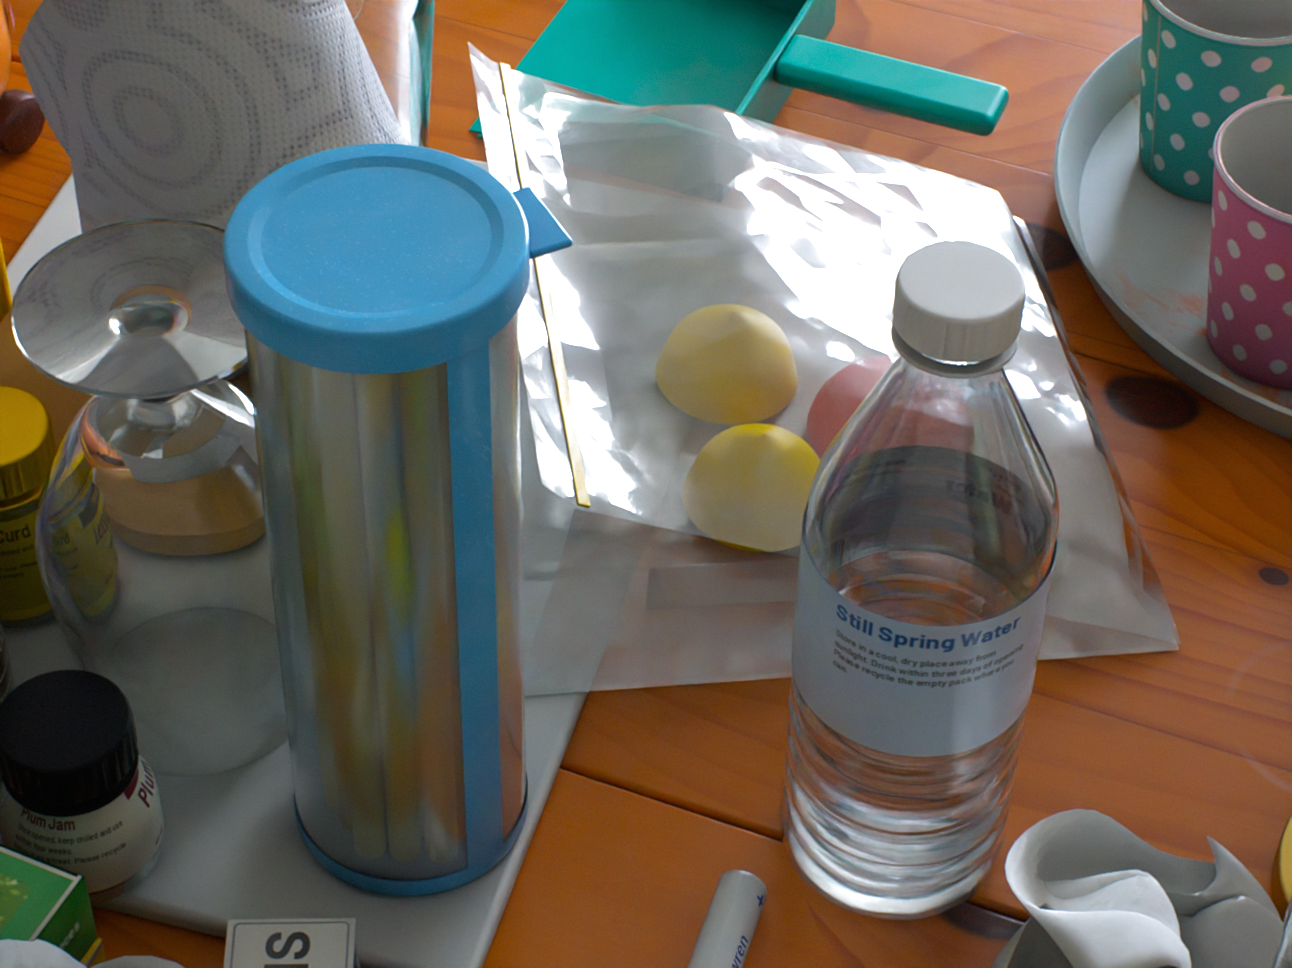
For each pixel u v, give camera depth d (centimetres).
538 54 107.9
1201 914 76.0
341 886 78.1
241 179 81.7
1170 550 89.4
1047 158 104.0
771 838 81.0
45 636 84.7
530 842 80.4
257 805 80.1
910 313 65.6
